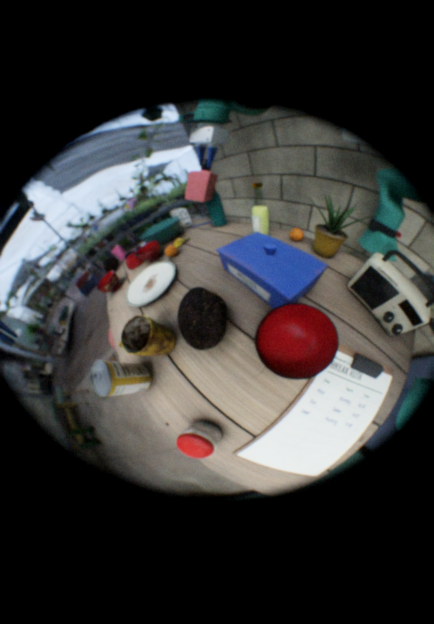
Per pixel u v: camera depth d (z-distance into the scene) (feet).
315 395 0.376
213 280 1.012
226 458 0.219
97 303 5.924
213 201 1.247
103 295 6.157
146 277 1.288
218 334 0.505
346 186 0.598
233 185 1.979
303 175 0.916
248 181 1.673
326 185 0.827
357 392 0.272
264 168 1.177
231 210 2.852
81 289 7.150
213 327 0.511
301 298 0.739
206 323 0.527
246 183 1.751
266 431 0.319
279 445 0.228
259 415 0.405
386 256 0.286
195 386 0.601
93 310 5.632
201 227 1.816
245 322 0.749
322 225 0.767
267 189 1.636
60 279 14.047
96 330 4.512
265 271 0.629
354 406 0.223
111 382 0.349
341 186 0.659
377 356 0.336
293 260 0.630
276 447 0.222
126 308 1.105
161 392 0.578
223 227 1.615
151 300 0.974
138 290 1.189
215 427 0.381
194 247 1.461
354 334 0.490
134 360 0.749
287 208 1.784
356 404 0.225
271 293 0.635
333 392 0.345
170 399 0.542
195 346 0.564
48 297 4.317
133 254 1.464
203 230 1.711
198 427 0.354
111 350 3.586
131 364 0.582
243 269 0.726
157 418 0.454
